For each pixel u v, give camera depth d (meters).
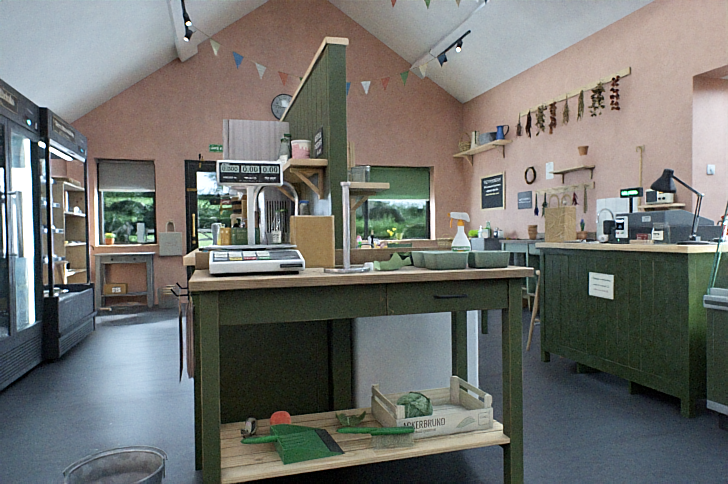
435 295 1.795
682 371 2.695
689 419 2.656
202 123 7.604
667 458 2.207
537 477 2.048
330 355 2.316
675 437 2.428
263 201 3.196
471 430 1.959
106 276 7.274
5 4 4.064
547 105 6.530
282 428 1.944
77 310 4.592
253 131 3.167
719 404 2.476
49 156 3.981
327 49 2.251
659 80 4.920
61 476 2.122
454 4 6.570
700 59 4.508
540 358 3.958
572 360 3.526
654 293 2.865
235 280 1.577
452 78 8.222
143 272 7.409
